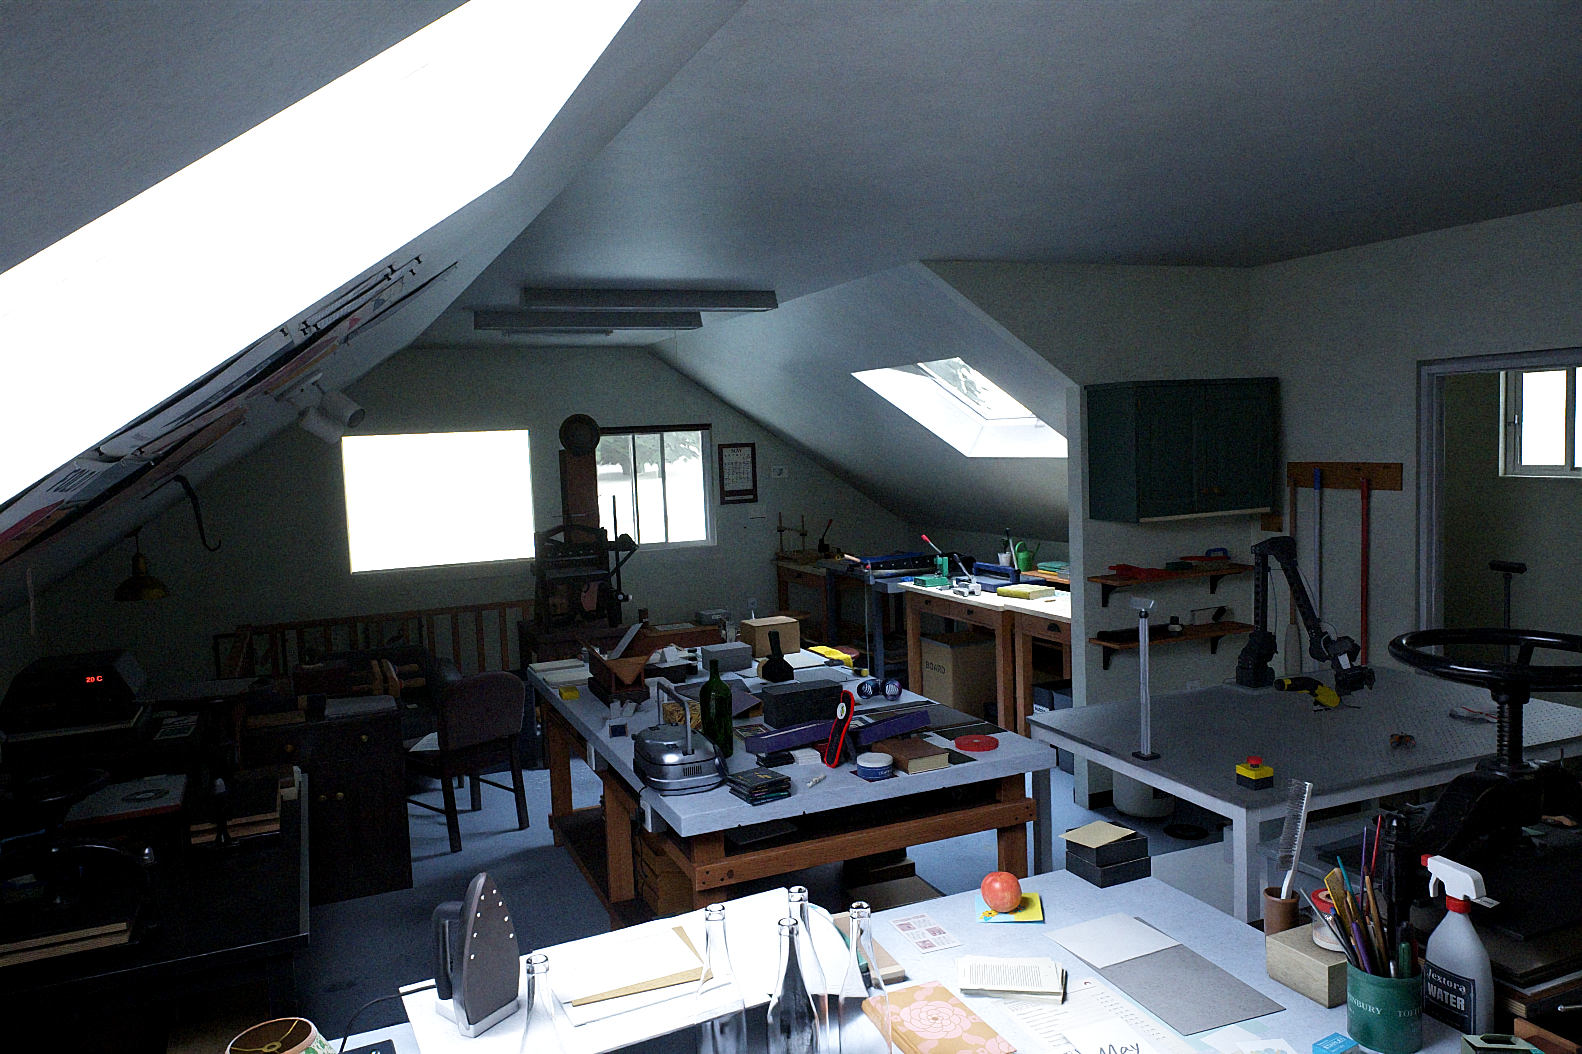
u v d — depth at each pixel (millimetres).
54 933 2784
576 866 4865
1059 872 2542
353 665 6212
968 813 3437
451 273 3452
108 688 4213
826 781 3269
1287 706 3935
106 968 2806
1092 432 5144
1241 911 3040
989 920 2305
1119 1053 1792
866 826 3360
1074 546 5260
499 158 1977
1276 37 2138
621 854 4133
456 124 1947
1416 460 4753
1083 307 5126
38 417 1732
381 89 1897
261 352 1977
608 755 3746
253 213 1831
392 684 4862
